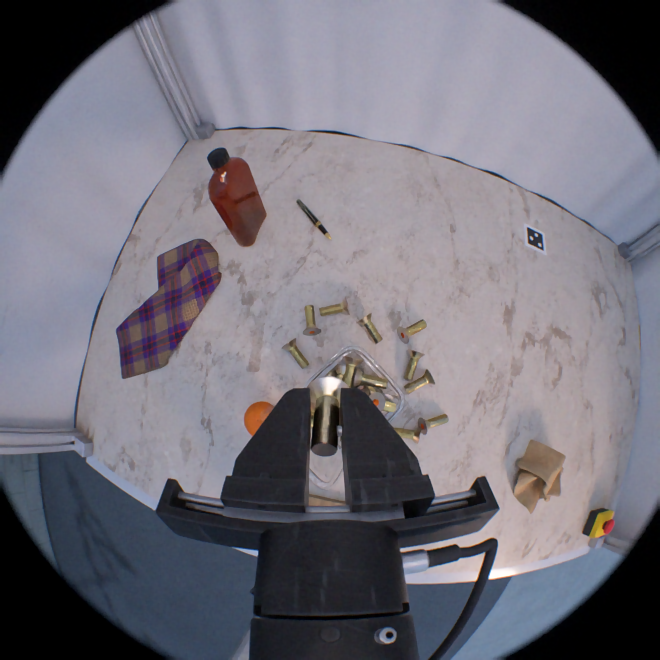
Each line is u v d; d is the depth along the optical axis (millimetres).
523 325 481
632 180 310
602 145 301
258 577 68
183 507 102
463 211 538
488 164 549
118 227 500
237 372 470
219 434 446
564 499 392
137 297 506
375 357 473
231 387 465
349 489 108
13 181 160
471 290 498
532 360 466
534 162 467
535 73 248
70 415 433
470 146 516
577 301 492
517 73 270
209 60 375
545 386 453
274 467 117
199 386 465
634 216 398
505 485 413
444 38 266
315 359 474
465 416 447
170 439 443
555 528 375
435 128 499
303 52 364
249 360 475
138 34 204
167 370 471
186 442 442
